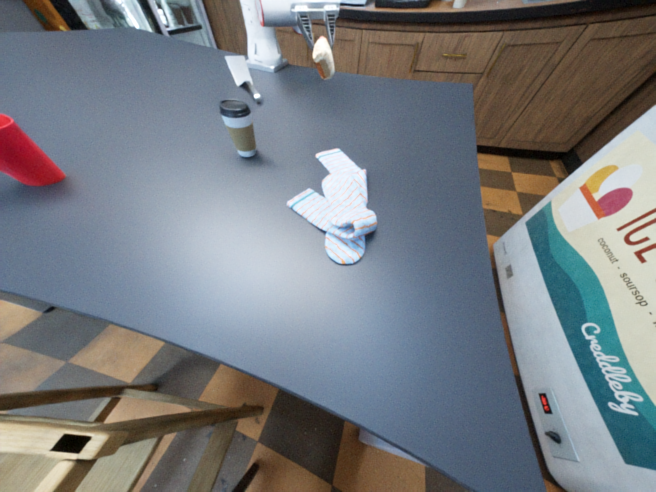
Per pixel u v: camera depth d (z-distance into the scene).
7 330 1.161
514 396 0.261
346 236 0.369
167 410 0.952
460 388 0.261
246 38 2.874
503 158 2.261
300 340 0.287
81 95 0.723
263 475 0.842
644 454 0.657
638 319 0.712
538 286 1.034
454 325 0.305
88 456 0.360
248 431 0.908
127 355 1.077
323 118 0.734
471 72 1.901
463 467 0.225
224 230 0.407
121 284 0.335
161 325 0.298
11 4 1.859
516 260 1.212
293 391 0.253
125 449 0.498
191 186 0.486
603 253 0.839
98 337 1.129
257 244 0.388
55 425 0.397
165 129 0.638
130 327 0.297
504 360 0.282
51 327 1.163
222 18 2.839
